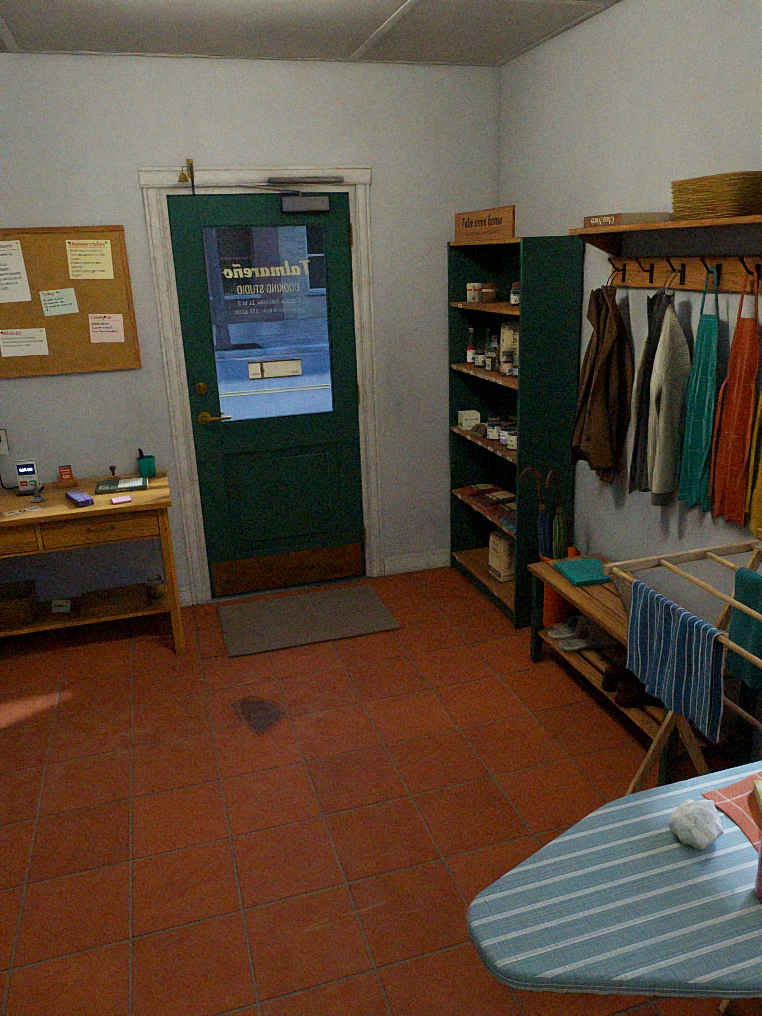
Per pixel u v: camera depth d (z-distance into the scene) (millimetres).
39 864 2392
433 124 3819
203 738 2995
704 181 2473
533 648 3434
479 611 3963
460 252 3987
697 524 2824
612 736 2910
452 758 2820
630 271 2987
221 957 2049
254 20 2944
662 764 2586
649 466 2852
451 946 2059
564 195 3407
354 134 3726
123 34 3056
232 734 3013
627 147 2941
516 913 1068
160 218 3571
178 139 3513
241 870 2340
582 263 3338
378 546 4380
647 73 2778
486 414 4293
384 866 2335
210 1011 1902
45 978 2006
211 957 2050
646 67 2779
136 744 2973
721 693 1736
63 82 3323
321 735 2986
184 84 3457
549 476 3303
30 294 3509
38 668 3562
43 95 3315
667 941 1016
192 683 3387
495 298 3865
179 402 3836
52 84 3313
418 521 4423
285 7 2805
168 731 3048
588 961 992
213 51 3360
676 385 2755
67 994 1960
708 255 2598
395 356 4103
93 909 2217
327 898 2226
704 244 2610
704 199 2296
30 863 2398
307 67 3582
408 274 3997
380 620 3884
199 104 3497
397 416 4203
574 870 1138
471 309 4093
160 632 3865
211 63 3464
